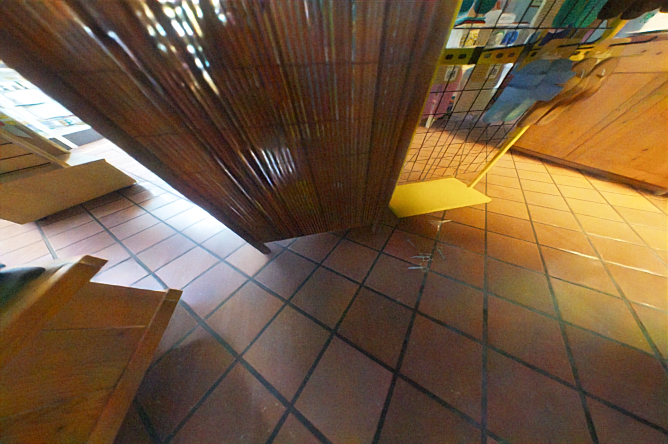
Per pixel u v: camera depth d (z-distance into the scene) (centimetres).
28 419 24.3
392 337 49.4
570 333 48.7
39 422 25.1
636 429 35.5
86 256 32.7
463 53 44.8
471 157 150.9
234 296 60.4
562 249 71.3
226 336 51.0
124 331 37.2
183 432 37.2
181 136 28.5
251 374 44.3
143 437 36.9
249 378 43.6
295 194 46.5
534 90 44.9
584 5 46.5
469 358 45.2
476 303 55.8
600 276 61.5
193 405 40.3
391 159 43.4
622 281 59.8
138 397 41.7
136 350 38.2
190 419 38.6
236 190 40.9
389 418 37.8
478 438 35.3
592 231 78.4
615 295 56.4
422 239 78.2
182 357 47.5
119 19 17.9
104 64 20.2
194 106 25.5
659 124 91.3
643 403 38.2
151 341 41.3
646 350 45.2
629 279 60.3
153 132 27.1
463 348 46.9
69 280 29.8
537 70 43.8
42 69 19.4
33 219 93.3
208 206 42.8
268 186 42.1
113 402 32.5
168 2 17.7
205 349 48.7
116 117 24.7
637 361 43.6
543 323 50.8
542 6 48.5
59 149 114.4
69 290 29.5
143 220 96.4
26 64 18.8
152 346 41.3
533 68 42.7
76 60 19.5
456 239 77.5
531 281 61.0
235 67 22.8
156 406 40.4
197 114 26.3
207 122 27.7
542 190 106.2
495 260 68.3
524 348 46.4
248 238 60.0
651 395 39.1
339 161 40.4
